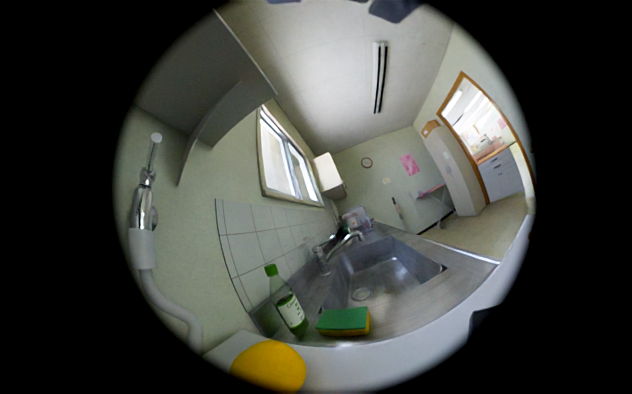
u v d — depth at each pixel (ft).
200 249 0.420
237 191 0.958
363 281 1.682
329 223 4.013
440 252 0.731
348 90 4.024
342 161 8.602
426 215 6.224
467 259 0.386
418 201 6.600
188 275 0.260
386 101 4.988
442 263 0.579
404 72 3.135
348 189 8.051
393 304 0.496
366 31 1.504
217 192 0.727
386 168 7.676
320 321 0.480
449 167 4.536
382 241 2.223
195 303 0.190
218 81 0.345
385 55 2.294
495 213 1.733
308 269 1.419
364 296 1.242
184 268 0.260
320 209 3.729
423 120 6.242
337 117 5.497
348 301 1.245
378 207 7.284
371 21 1.102
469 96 3.818
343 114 5.394
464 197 3.802
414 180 6.960
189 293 0.199
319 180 4.891
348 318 0.455
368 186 7.749
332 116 5.339
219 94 0.422
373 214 7.272
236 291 0.475
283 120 3.629
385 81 3.702
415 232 6.215
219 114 0.545
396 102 5.129
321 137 6.677
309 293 1.055
